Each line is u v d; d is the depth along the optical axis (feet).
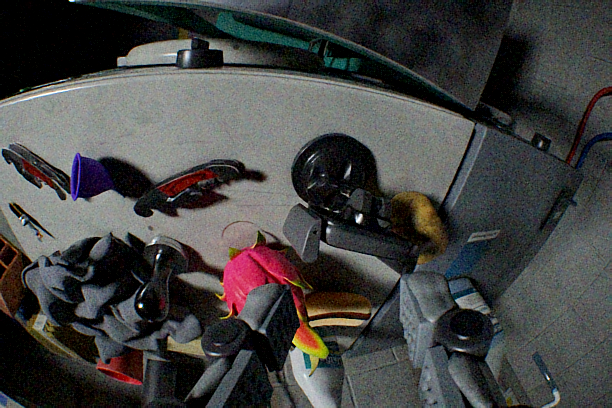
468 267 1.391
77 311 0.703
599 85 1.008
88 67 2.440
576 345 1.113
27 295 1.126
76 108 0.459
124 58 1.243
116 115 0.514
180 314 0.901
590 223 1.306
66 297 0.604
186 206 0.728
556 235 1.763
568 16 1.075
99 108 0.486
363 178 0.710
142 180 0.643
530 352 1.724
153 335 0.931
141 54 0.958
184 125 0.584
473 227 1.121
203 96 0.553
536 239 1.589
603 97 0.996
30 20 1.403
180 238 0.797
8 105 0.336
